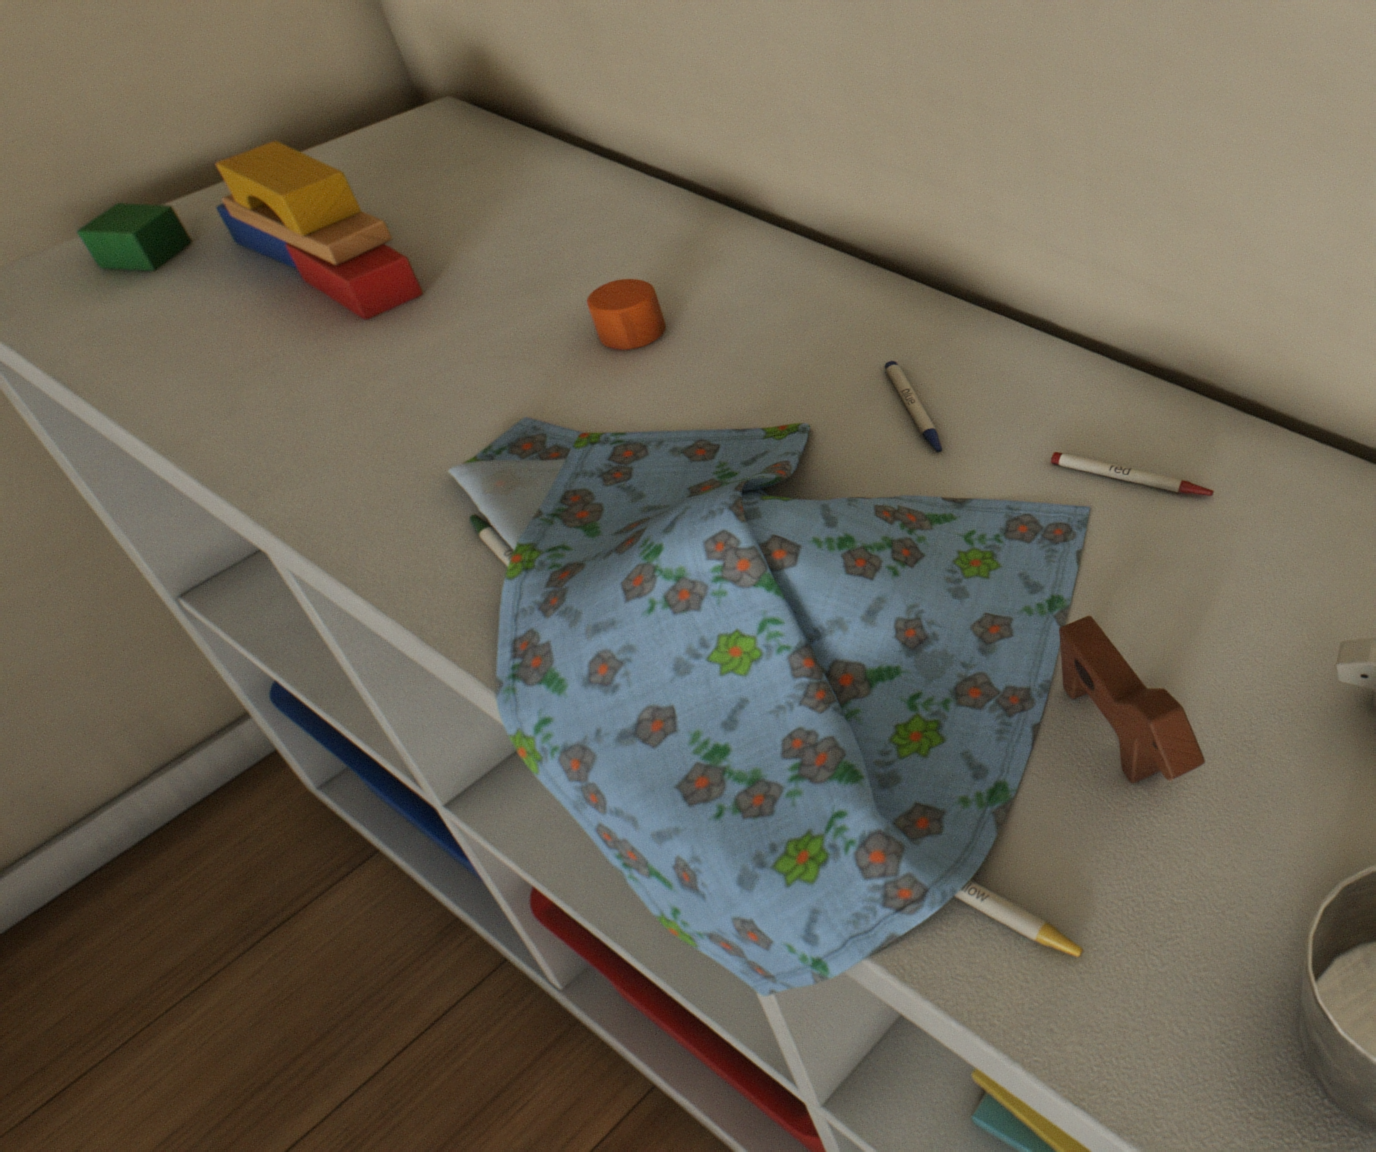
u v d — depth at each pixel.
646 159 1.091
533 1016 1.167
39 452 1.110
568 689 0.636
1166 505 0.759
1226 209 0.760
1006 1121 0.778
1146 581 0.710
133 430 0.812
